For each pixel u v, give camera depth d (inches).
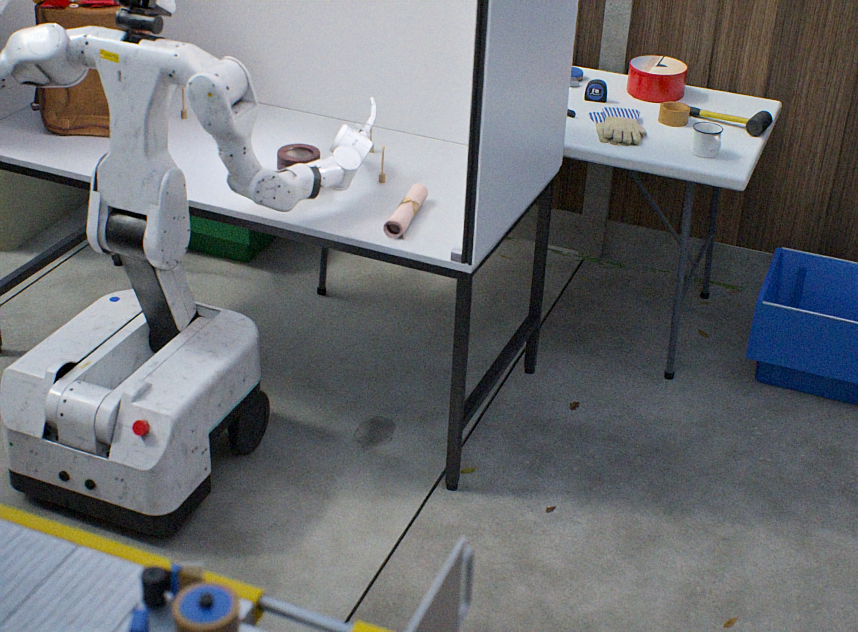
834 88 166.77
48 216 190.04
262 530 133.22
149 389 128.23
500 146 124.98
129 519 129.45
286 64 157.46
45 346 134.34
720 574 130.29
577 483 142.37
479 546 132.47
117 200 127.33
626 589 127.77
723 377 162.64
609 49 174.67
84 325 138.32
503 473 143.38
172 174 125.50
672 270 186.81
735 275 183.39
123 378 138.02
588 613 124.59
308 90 157.85
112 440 126.55
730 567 131.28
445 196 139.68
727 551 133.43
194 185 139.42
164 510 127.85
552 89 137.65
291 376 158.66
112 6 144.69
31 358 132.24
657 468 145.39
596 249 188.97
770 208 177.34
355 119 157.00
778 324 155.45
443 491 140.13
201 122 120.75
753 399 158.54
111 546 78.04
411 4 147.27
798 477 145.04
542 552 132.08
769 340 156.76
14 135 149.23
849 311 167.12
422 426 150.58
